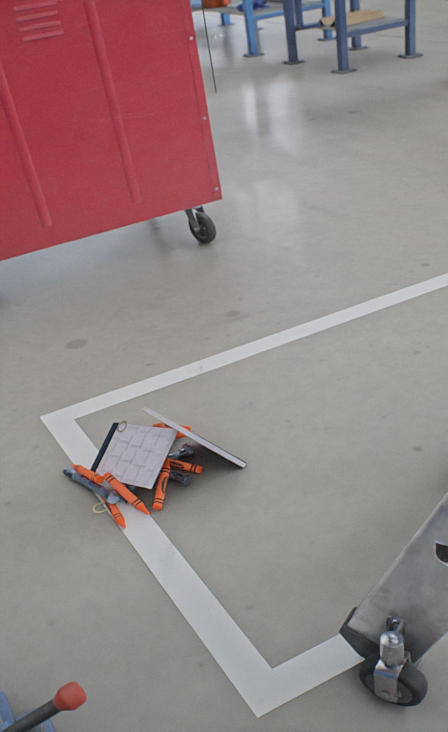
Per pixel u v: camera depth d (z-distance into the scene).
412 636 0.887
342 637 1.005
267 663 0.984
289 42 4.138
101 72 1.798
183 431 1.200
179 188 2.041
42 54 1.721
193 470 1.315
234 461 1.296
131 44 1.799
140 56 1.823
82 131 1.847
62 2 1.687
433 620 0.850
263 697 0.943
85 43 1.751
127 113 1.876
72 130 1.835
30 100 1.758
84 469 1.328
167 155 1.979
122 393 1.563
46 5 1.673
